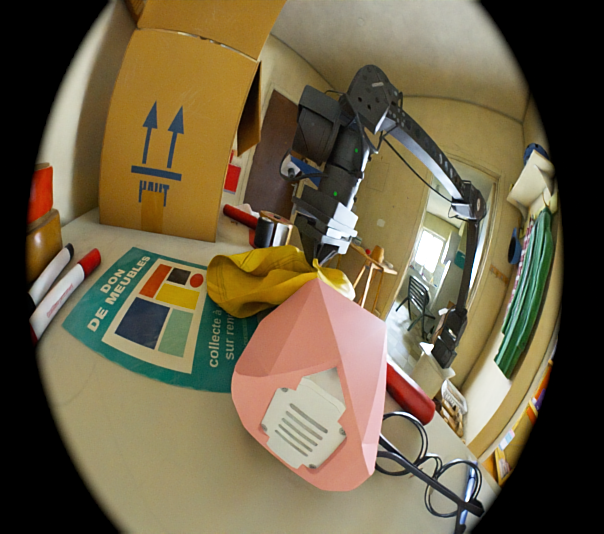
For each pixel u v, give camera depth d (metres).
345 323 0.058
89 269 0.050
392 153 1.486
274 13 0.118
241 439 0.060
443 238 3.416
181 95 0.132
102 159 0.076
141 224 0.164
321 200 0.174
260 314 0.163
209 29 0.098
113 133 0.077
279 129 1.817
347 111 0.139
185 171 0.186
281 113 1.732
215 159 0.208
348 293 0.182
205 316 0.124
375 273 1.593
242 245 0.306
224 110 0.182
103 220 0.107
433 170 0.194
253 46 0.149
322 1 0.571
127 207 0.138
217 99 0.168
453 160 0.837
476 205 0.163
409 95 1.131
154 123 0.124
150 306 0.092
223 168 0.221
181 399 0.060
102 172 0.084
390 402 0.109
